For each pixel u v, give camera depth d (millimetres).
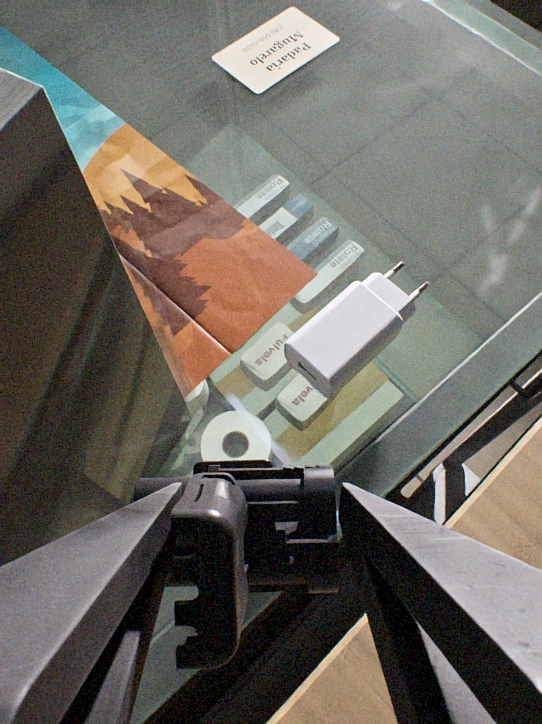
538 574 80
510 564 83
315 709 242
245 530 132
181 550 136
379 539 102
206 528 102
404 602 90
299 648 963
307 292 679
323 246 722
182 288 334
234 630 103
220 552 102
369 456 299
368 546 108
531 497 278
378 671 248
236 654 1093
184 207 359
